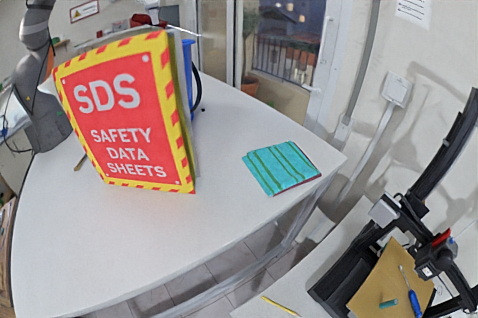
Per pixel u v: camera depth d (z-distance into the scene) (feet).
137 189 1.245
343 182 2.102
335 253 1.348
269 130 1.835
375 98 1.339
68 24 2.665
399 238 1.360
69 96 0.690
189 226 1.061
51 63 1.237
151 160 1.022
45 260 0.684
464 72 0.411
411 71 0.893
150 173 1.110
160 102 0.748
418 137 1.077
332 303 0.927
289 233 2.746
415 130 1.084
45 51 0.986
